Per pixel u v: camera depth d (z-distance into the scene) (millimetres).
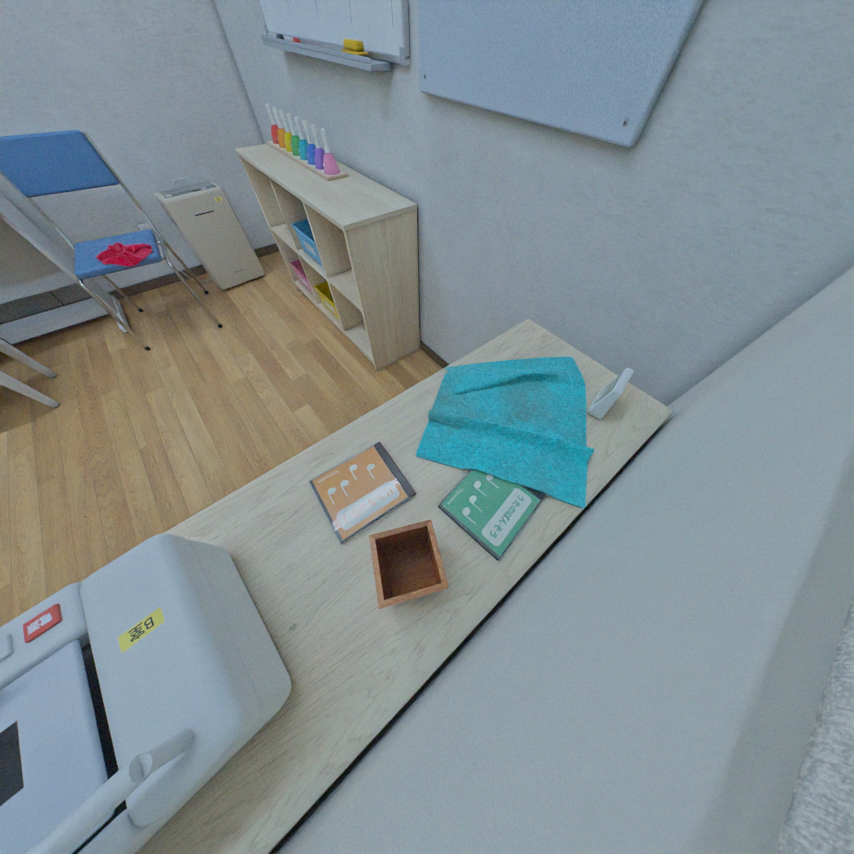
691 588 135
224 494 1186
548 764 115
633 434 513
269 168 1234
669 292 627
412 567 376
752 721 76
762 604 101
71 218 1563
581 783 98
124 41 1323
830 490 119
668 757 85
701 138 478
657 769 84
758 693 81
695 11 411
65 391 1463
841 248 433
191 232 1662
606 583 204
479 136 760
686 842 67
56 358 1589
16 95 1252
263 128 1734
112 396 1453
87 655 249
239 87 1624
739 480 181
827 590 89
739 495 167
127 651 232
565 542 394
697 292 590
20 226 1306
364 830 182
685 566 152
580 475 462
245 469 1250
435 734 216
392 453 480
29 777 193
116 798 163
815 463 140
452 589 371
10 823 183
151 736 206
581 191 650
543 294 871
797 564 104
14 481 1194
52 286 1617
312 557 388
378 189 1132
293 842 257
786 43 381
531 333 663
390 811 176
